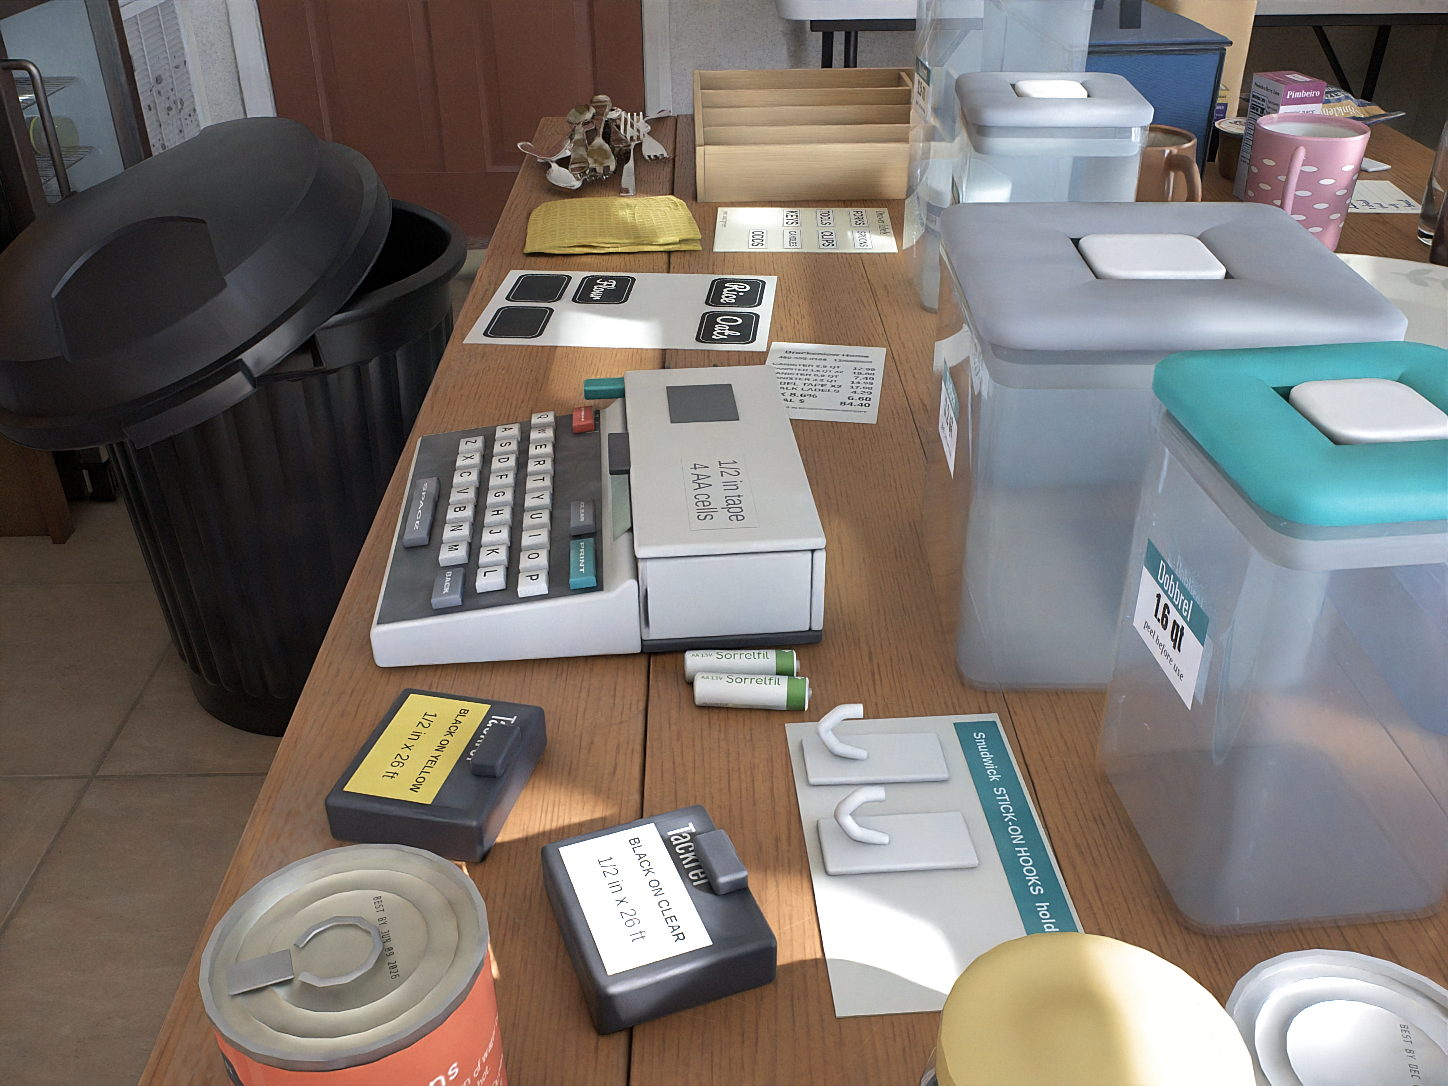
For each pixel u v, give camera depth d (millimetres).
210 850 1553
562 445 706
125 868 1529
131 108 2349
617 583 580
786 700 557
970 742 544
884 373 868
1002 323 489
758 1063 413
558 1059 414
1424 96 3099
